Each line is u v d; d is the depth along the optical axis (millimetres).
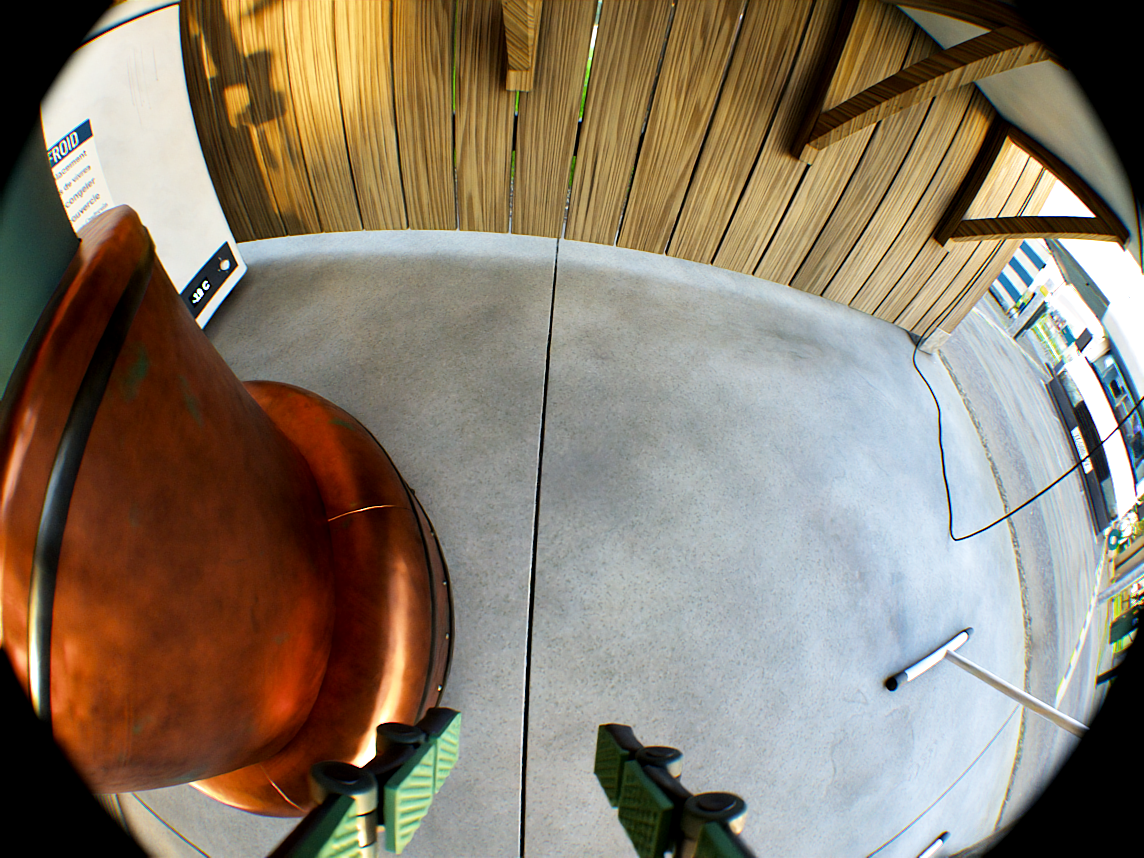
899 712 327
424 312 688
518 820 260
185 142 320
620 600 446
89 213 157
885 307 847
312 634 186
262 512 163
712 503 541
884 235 653
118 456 62
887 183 536
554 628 417
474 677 368
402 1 321
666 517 520
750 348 758
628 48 429
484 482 515
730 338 765
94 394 50
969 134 320
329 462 293
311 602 194
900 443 677
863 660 397
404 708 214
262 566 149
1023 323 1663
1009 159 287
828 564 496
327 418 324
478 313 702
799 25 314
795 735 334
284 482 206
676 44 411
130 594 54
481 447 545
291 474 224
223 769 79
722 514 532
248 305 652
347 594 235
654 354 700
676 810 53
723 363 716
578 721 351
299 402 326
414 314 682
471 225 762
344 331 638
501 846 231
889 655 397
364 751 174
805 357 779
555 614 427
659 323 755
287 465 224
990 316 1877
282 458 219
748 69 425
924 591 466
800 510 549
